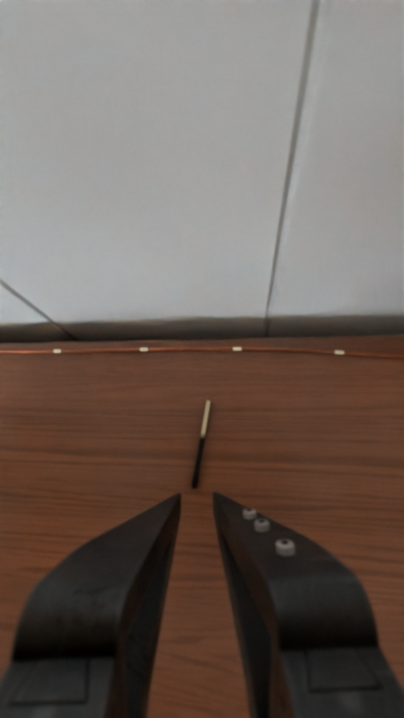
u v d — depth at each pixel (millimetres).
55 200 112
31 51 71
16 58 73
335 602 57
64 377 188
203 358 181
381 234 123
